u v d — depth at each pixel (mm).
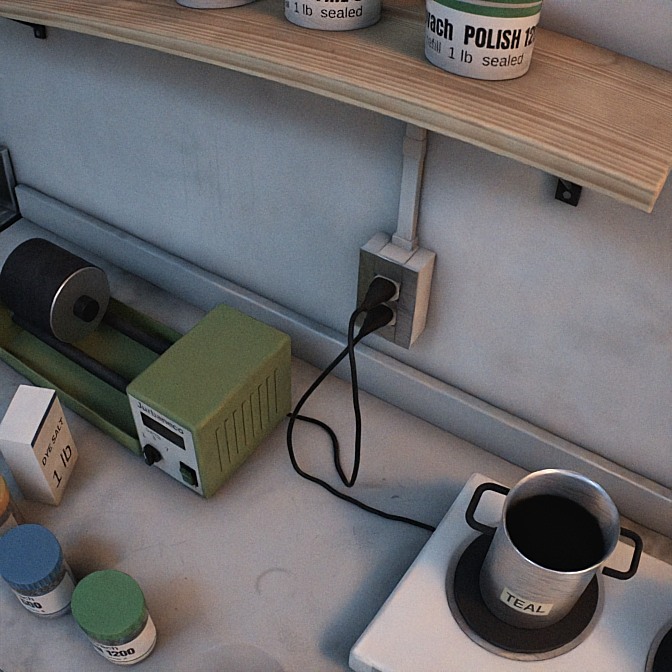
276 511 911
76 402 972
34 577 726
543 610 687
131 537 876
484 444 974
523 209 758
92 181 1176
